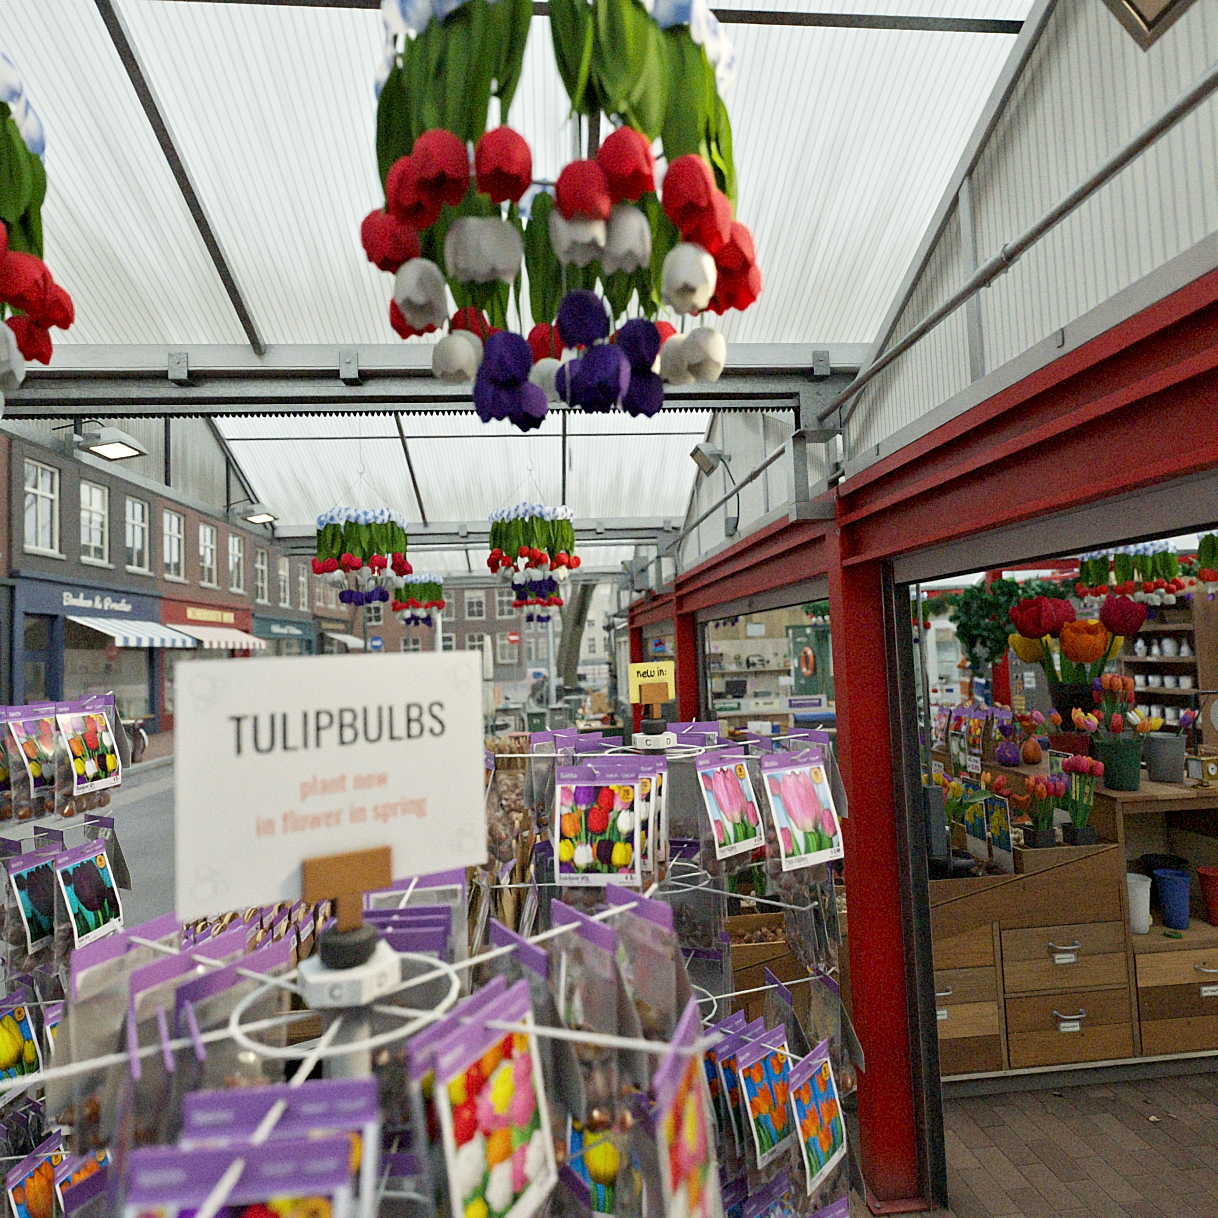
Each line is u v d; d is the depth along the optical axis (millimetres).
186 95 1768
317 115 1827
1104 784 3264
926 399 2046
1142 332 1266
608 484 5459
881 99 1895
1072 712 3642
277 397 2478
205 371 2389
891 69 1835
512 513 4030
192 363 2375
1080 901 3043
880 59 1814
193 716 735
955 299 1691
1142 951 3054
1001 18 1757
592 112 815
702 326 1027
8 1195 1548
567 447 5073
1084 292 1446
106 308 2250
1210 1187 2475
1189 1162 2594
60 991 1834
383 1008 771
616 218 820
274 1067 3436
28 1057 1667
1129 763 3174
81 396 2376
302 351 2409
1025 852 3033
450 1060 667
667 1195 560
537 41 1725
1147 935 3134
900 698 2576
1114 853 3064
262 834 759
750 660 12149
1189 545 6237
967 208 1802
